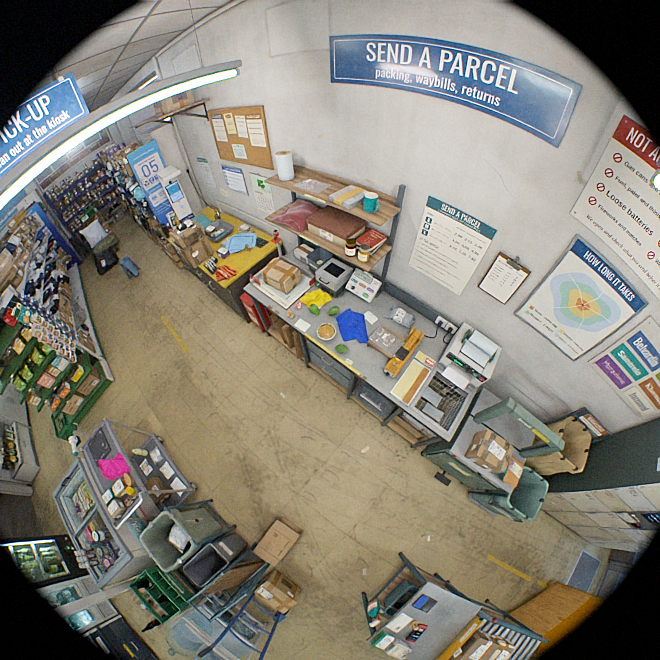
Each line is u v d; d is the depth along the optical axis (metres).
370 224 1.608
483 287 1.295
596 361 0.916
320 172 1.466
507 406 1.145
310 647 1.118
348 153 1.266
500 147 0.705
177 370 2.613
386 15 0.446
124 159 1.796
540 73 0.326
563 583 1.030
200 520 1.503
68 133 0.309
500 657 0.435
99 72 0.781
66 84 0.303
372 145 1.128
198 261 2.373
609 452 0.911
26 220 1.922
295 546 1.727
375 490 1.973
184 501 1.897
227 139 1.769
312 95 1.042
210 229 2.585
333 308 1.817
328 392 2.460
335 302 1.940
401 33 0.503
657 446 0.500
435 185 1.084
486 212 0.993
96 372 2.362
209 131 1.821
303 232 1.632
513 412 1.134
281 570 1.600
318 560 1.656
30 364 1.436
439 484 1.951
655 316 0.485
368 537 1.754
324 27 0.609
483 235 1.092
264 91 1.162
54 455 1.930
